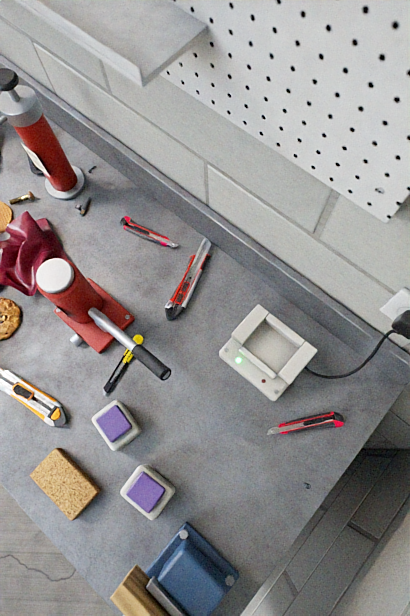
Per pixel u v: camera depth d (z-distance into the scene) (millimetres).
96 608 1424
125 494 665
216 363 789
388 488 1023
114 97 729
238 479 720
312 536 1247
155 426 754
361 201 452
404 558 750
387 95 336
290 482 716
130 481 672
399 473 1030
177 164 754
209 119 577
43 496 720
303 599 988
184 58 476
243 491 713
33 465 737
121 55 382
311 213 579
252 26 376
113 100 736
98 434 752
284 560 1308
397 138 360
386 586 736
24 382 774
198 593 584
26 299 845
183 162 732
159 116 666
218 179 690
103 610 1421
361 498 1127
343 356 787
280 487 714
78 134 939
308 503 704
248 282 844
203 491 715
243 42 398
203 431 748
